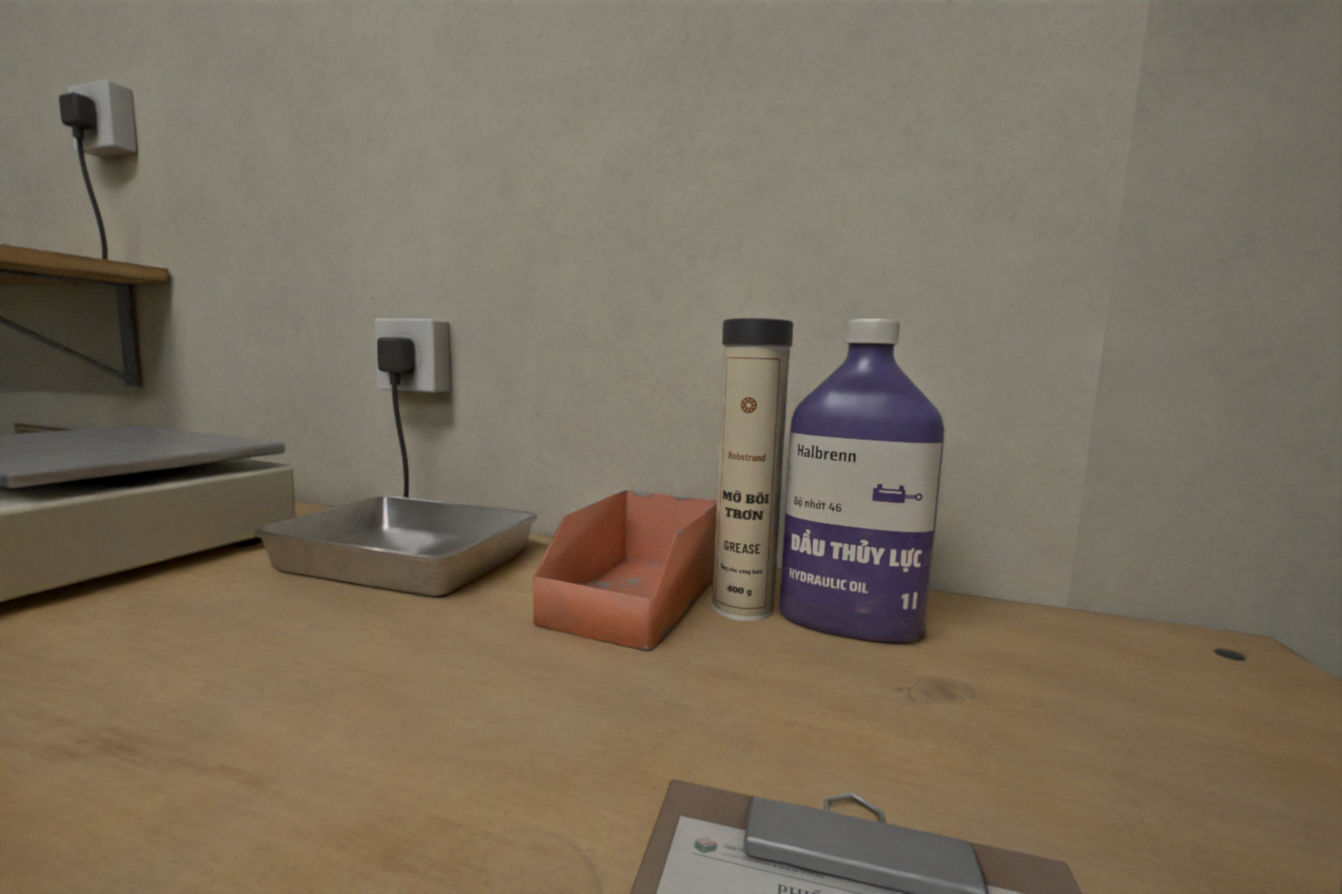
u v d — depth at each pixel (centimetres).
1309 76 42.2
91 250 86.3
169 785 26.4
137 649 38.2
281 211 73.9
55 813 24.6
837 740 31.3
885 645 42.3
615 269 60.8
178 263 80.9
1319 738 32.9
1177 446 47.4
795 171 54.0
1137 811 26.9
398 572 47.8
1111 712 34.8
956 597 51.9
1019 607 50.1
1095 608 50.7
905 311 52.6
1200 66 44.0
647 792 27.0
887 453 40.4
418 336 66.1
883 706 34.6
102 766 27.5
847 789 27.6
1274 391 45.0
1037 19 46.8
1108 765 30.0
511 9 60.8
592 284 61.8
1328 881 23.4
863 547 41.7
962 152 49.6
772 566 45.9
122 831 23.8
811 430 42.4
